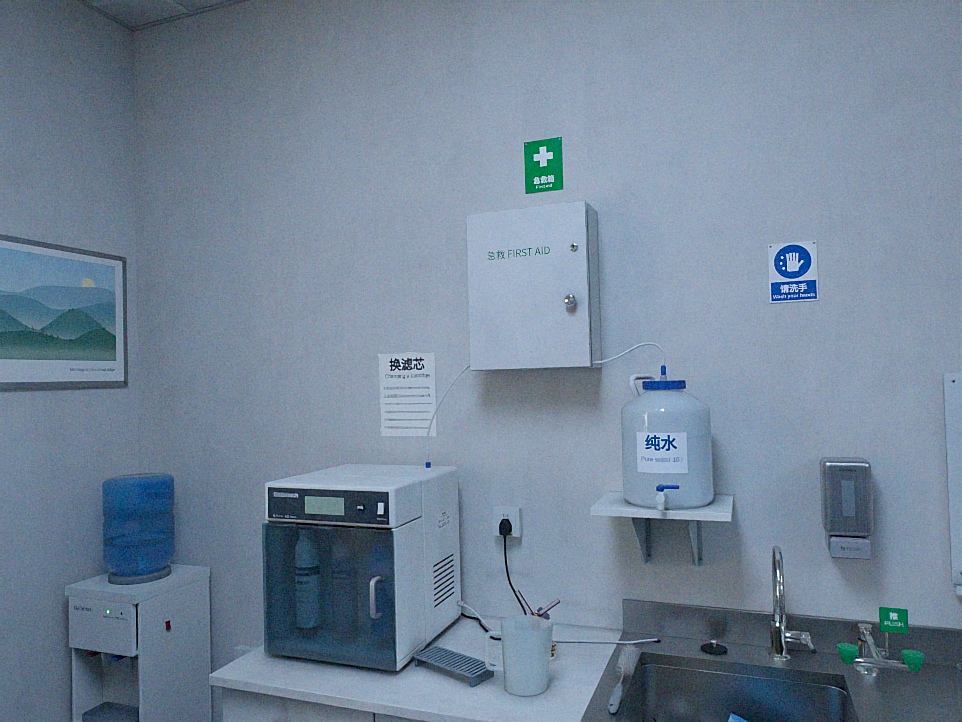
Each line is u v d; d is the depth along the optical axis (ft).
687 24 6.430
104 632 7.348
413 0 7.465
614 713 4.942
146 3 8.295
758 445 6.161
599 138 6.714
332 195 7.801
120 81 8.716
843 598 5.902
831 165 5.980
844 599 5.899
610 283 6.656
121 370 8.520
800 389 6.044
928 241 5.713
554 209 6.327
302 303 7.927
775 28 6.157
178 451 8.557
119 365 8.495
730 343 6.257
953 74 5.665
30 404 7.481
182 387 8.548
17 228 7.412
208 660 8.154
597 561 6.665
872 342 5.849
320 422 7.818
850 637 5.827
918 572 5.707
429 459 7.322
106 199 8.465
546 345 6.340
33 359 7.472
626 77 6.627
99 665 7.885
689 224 6.400
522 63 7.008
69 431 7.900
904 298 5.769
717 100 6.325
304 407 7.898
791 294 6.071
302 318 7.924
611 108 6.675
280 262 8.045
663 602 6.419
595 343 6.411
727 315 6.269
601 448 6.666
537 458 6.895
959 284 5.630
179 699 7.714
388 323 7.521
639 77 6.583
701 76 6.379
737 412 6.228
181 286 8.575
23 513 7.368
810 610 5.992
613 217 6.654
